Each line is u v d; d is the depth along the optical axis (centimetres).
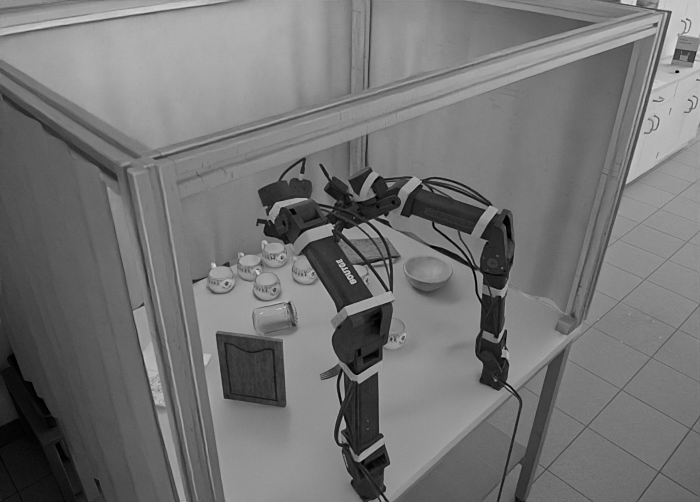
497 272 127.2
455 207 127.7
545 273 172.8
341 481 122.2
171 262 60.0
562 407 245.3
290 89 180.3
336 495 119.4
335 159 208.6
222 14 155.0
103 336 72.5
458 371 149.9
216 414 137.1
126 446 83.1
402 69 184.0
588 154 150.4
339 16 183.7
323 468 124.8
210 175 58.2
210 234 179.6
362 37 185.0
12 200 88.0
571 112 148.1
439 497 183.1
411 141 191.8
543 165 159.3
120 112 145.6
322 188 208.0
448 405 140.2
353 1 181.4
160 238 56.9
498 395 143.1
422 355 154.7
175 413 69.5
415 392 143.5
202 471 76.6
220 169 59.2
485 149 172.0
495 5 154.1
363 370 104.7
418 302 174.1
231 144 58.5
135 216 56.9
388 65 188.5
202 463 75.9
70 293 78.6
